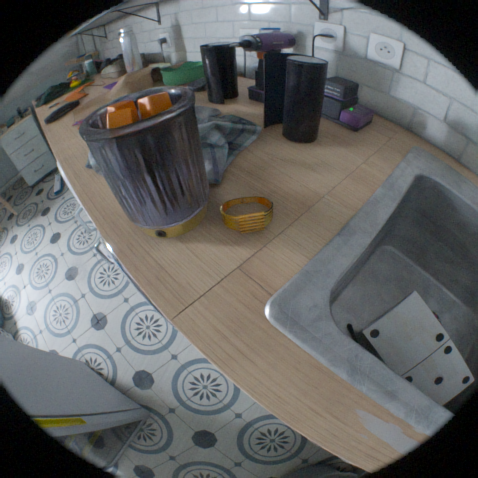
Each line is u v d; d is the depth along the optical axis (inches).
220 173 13.76
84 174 15.56
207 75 18.19
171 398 35.26
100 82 34.52
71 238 56.45
